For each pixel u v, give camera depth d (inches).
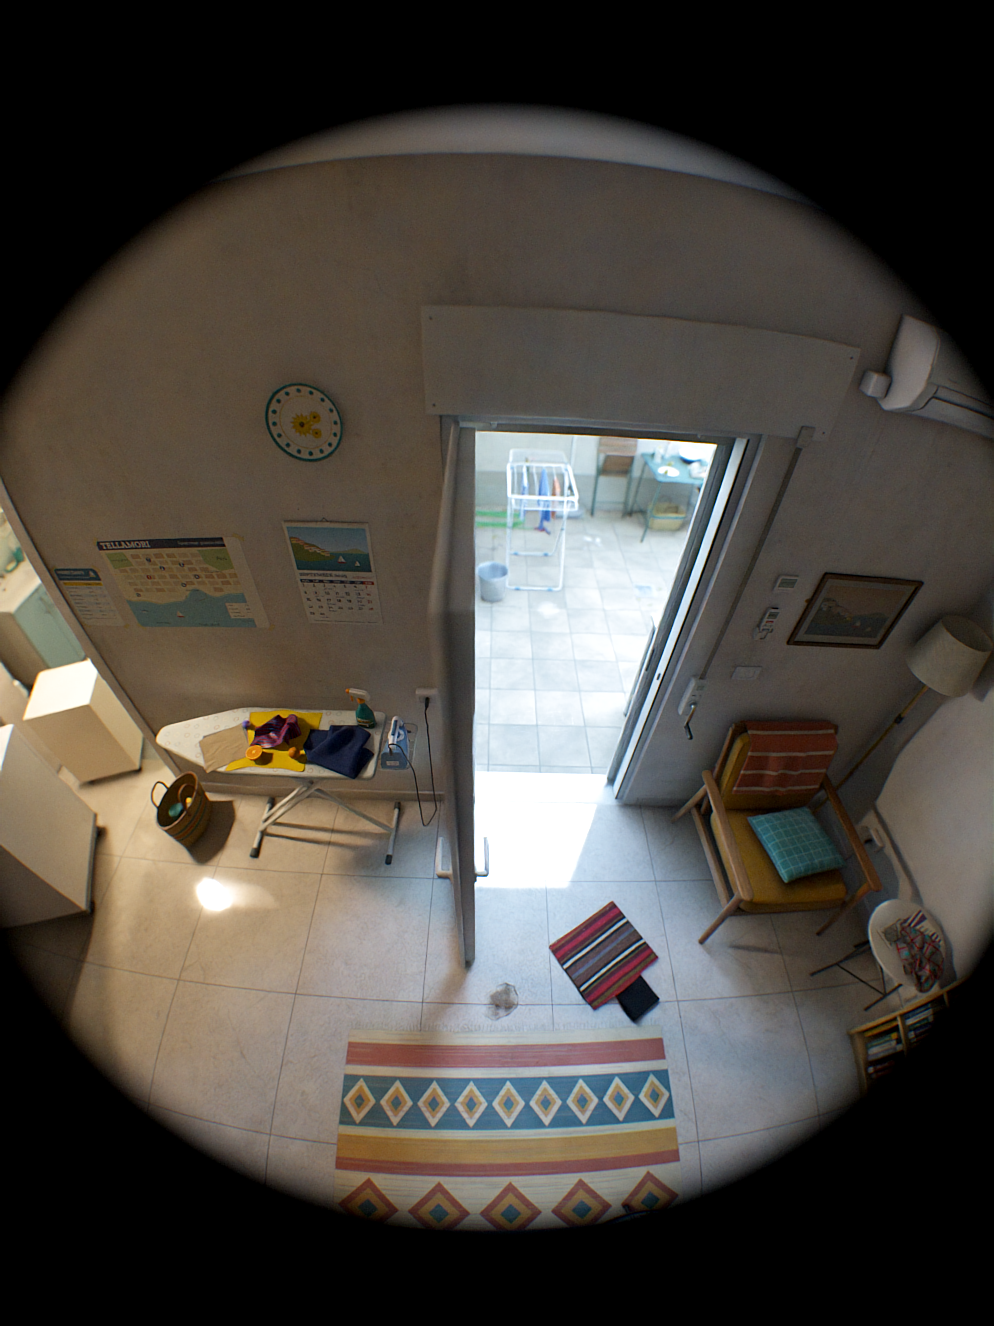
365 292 46.25
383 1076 75.83
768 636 76.70
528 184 39.55
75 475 58.85
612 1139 69.64
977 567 67.23
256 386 52.52
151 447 56.93
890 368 47.95
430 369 50.66
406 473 60.20
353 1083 74.73
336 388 53.01
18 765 79.03
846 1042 78.19
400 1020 82.51
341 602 74.05
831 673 84.18
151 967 85.13
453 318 47.14
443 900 98.51
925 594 71.39
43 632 121.59
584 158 37.58
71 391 51.05
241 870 100.76
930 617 74.63
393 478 60.65
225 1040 77.72
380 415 55.24
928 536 64.14
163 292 44.72
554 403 53.09
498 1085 75.61
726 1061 77.84
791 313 46.28
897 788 89.33
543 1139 69.80
